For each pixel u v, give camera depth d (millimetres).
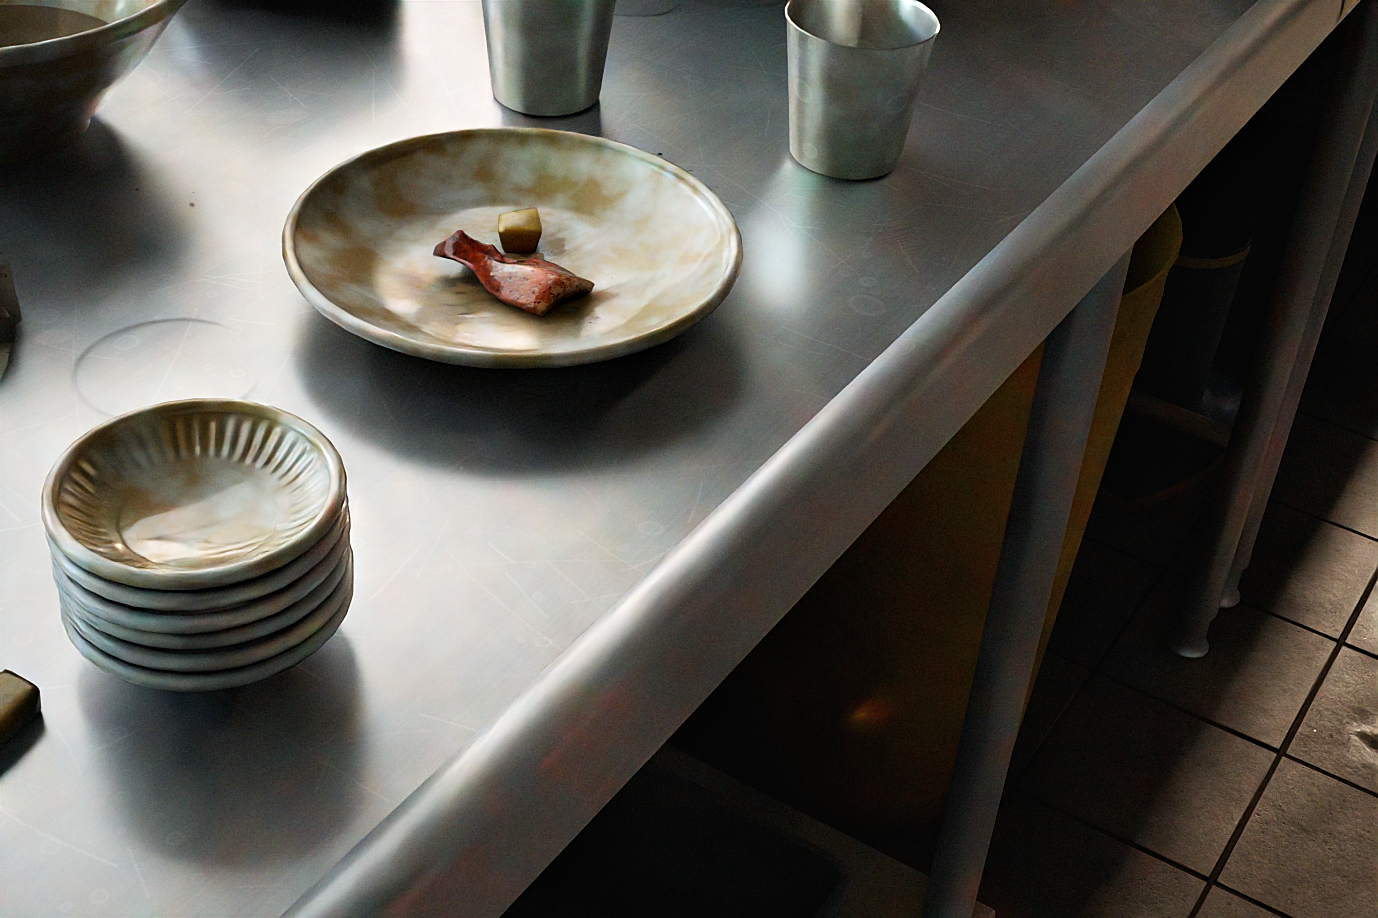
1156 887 1731
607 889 1395
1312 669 1987
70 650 602
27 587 625
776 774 1758
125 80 862
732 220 793
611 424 721
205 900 525
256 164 867
